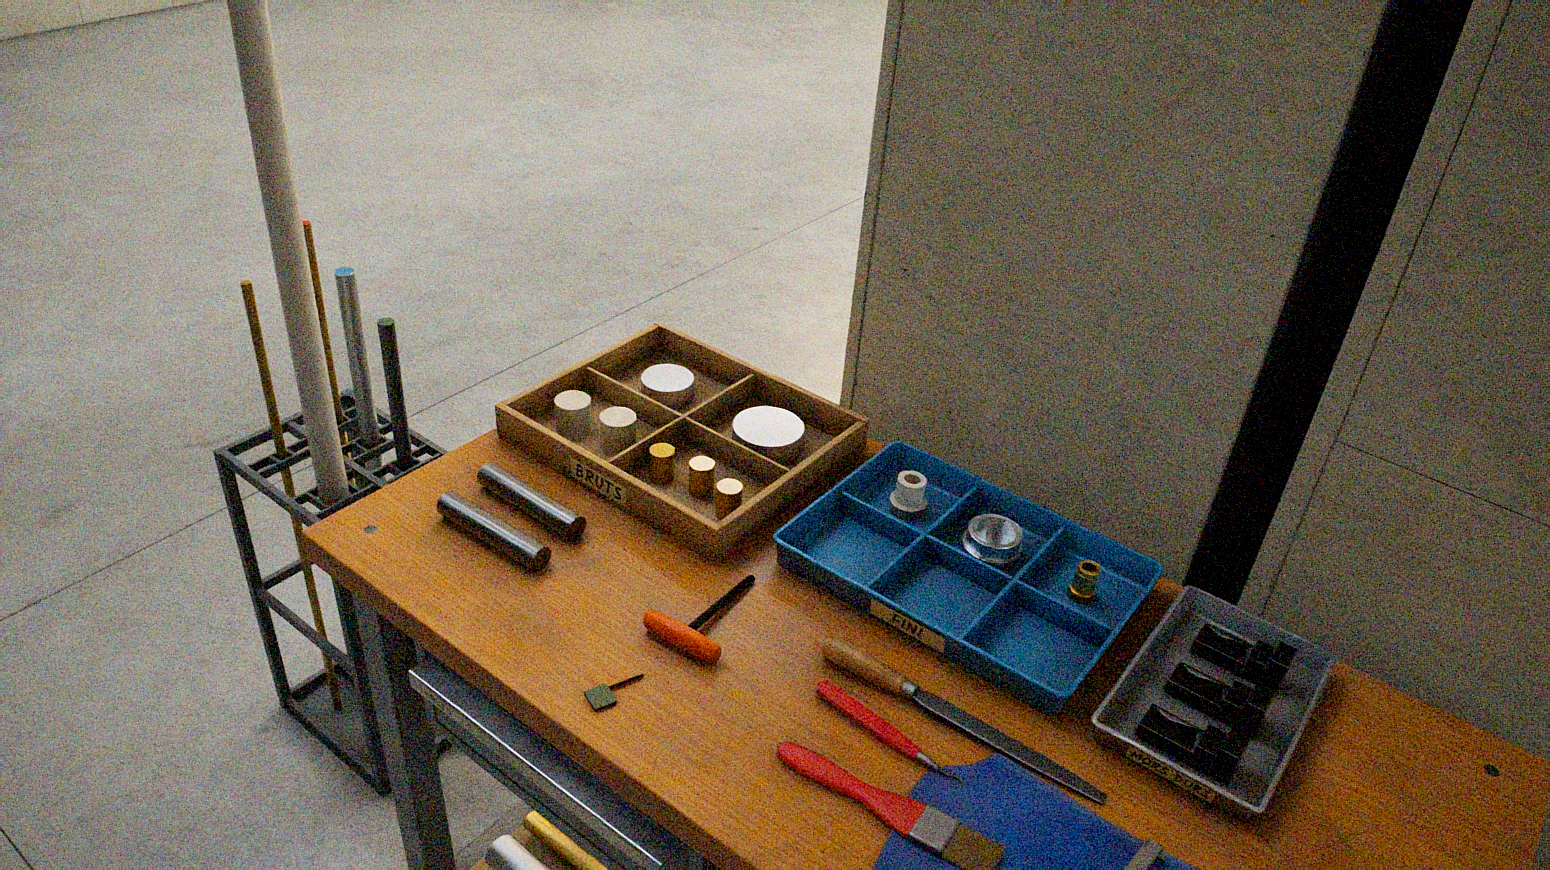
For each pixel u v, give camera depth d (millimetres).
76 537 2460
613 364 1532
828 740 1054
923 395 1508
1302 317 1330
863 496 1366
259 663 2202
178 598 2331
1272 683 1132
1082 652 1169
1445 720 1123
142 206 3892
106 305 3309
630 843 1070
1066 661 1157
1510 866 978
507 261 3718
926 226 1393
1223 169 1139
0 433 2753
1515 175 978
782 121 5050
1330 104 1050
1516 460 1077
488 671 1095
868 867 943
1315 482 1218
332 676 2063
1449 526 1145
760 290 3670
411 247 3757
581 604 1181
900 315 1476
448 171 4318
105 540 2460
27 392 2908
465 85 5178
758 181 4441
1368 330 1116
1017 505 1327
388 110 4839
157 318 3266
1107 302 1284
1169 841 983
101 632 2234
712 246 3919
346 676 2175
